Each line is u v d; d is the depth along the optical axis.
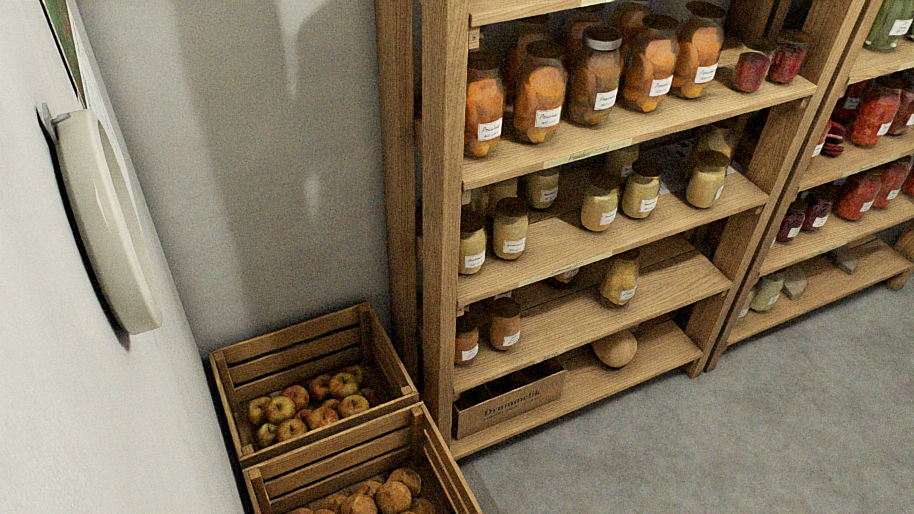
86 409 0.252
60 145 0.351
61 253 0.299
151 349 0.550
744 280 1.950
